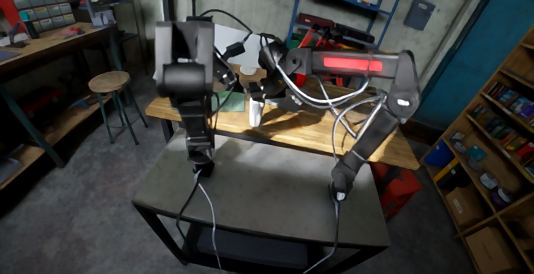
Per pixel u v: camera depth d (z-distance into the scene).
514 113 1.075
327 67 0.410
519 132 1.167
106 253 0.913
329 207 0.572
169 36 0.247
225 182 0.575
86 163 1.288
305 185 0.617
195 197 0.521
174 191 0.520
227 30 1.698
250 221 0.502
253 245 0.909
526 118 1.064
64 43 0.996
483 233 1.125
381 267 1.134
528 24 1.662
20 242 0.814
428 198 1.644
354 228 0.531
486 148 1.427
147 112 0.729
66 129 1.218
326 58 0.402
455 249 1.281
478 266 1.088
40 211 0.960
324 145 0.745
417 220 1.445
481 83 2.267
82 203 1.072
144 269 0.911
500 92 1.187
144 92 2.088
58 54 1.011
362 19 2.137
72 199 1.071
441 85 2.413
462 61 2.132
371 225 0.545
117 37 1.772
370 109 1.038
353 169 0.498
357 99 1.095
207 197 0.525
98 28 1.233
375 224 0.549
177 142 0.652
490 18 1.732
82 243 0.912
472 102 1.400
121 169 1.325
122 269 0.881
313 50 0.415
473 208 1.288
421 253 1.232
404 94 0.323
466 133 1.620
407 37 2.177
